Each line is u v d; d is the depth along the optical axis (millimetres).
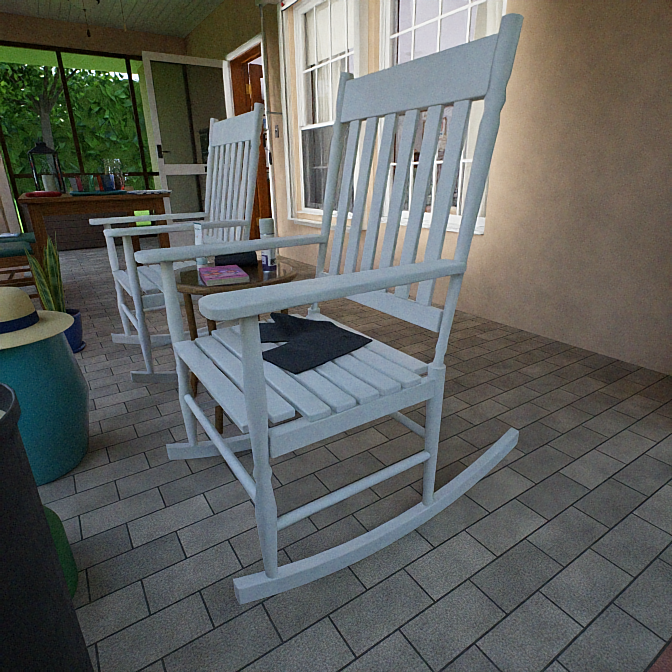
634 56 1734
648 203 1795
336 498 898
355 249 1204
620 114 1815
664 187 1738
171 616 880
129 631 852
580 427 1495
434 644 818
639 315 1908
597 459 1329
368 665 785
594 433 1460
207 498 1200
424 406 1649
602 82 1847
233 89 4974
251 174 1764
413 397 937
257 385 707
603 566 971
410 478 1263
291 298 669
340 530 1084
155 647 822
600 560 986
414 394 936
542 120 2091
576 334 2164
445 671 773
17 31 5025
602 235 1969
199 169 5006
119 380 1911
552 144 2075
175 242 5087
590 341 2112
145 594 927
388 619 865
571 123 1984
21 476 537
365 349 1083
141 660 801
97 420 1598
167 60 4536
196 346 1125
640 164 1791
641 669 770
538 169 2157
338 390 881
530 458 1340
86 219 5427
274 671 779
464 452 1375
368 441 1441
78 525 1115
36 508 565
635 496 1176
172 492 1226
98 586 948
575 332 2166
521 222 2291
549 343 2223
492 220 2438
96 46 5454
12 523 515
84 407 1314
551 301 2240
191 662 796
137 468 1330
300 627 853
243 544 1048
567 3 1898
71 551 958
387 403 897
